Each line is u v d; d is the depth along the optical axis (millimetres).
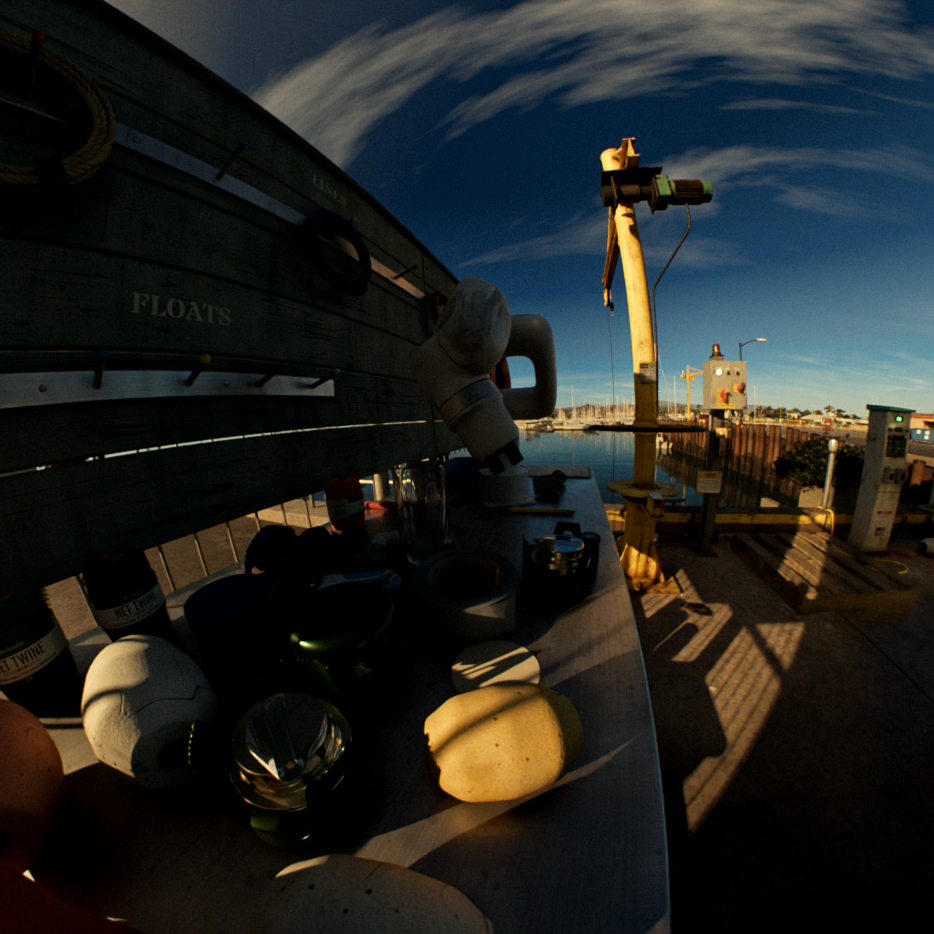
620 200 1102
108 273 209
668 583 1588
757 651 904
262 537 434
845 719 433
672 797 496
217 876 55
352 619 200
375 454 847
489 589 335
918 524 1033
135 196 201
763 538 1666
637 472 1662
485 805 112
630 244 1331
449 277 1301
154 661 114
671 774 565
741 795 415
